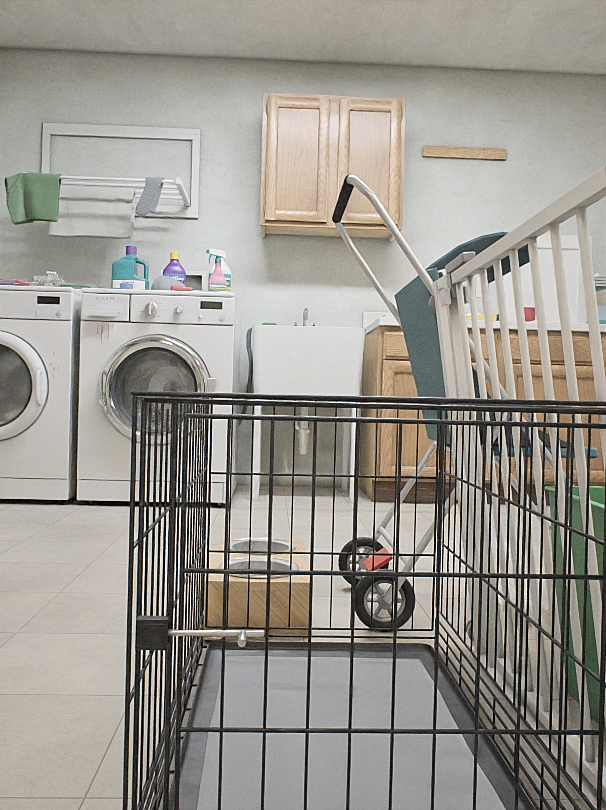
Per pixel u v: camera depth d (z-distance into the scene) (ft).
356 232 12.832
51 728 3.512
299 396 2.193
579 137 13.398
